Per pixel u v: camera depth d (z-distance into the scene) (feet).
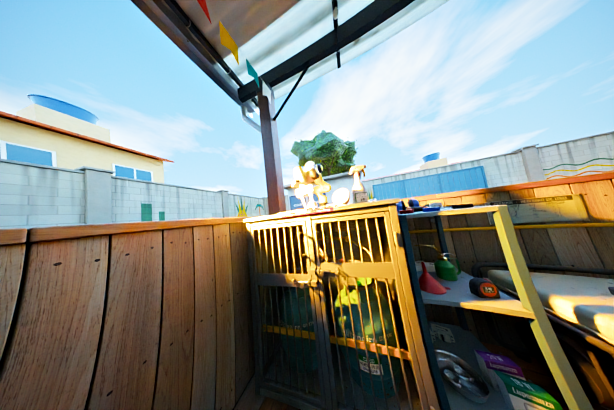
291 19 4.162
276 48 4.610
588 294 1.894
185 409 1.847
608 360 1.639
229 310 2.448
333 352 2.904
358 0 4.081
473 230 2.976
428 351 1.921
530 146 19.118
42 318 1.189
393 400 2.184
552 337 1.631
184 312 1.872
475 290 1.925
